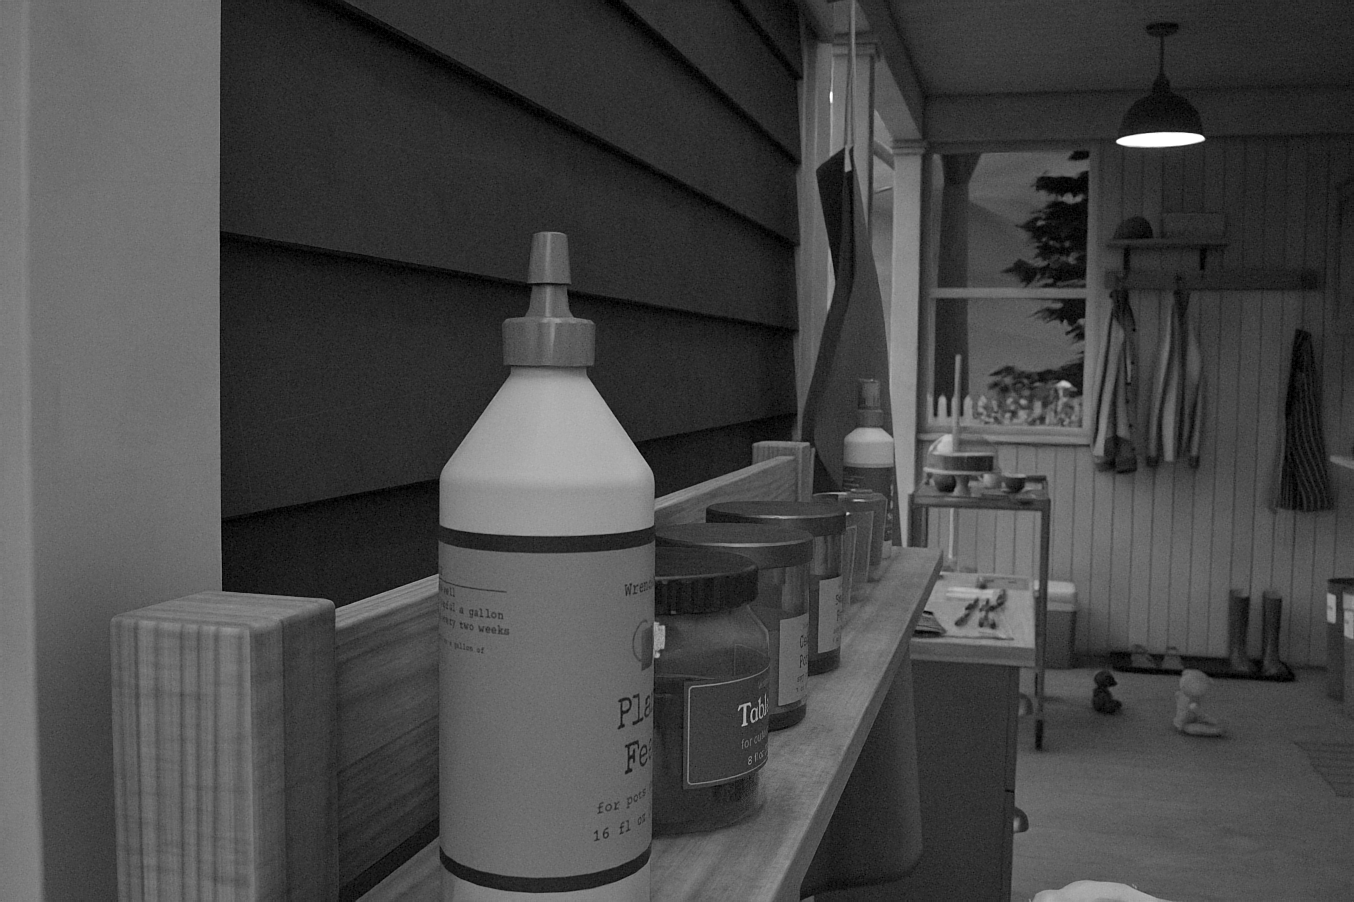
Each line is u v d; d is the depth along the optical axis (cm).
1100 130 564.4
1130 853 342.6
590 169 85.7
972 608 256.4
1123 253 571.0
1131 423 557.8
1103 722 471.9
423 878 40.3
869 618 83.4
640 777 35.9
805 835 45.0
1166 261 566.5
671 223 104.7
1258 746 441.5
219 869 33.8
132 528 39.0
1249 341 559.2
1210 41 474.1
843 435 140.8
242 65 47.3
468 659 34.6
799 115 158.9
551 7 77.6
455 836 35.3
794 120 155.6
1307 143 548.5
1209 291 562.4
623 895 35.4
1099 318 576.6
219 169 42.8
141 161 38.9
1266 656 547.8
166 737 34.0
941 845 230.7
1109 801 384.6
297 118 50.9
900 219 589.8
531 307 36.1
